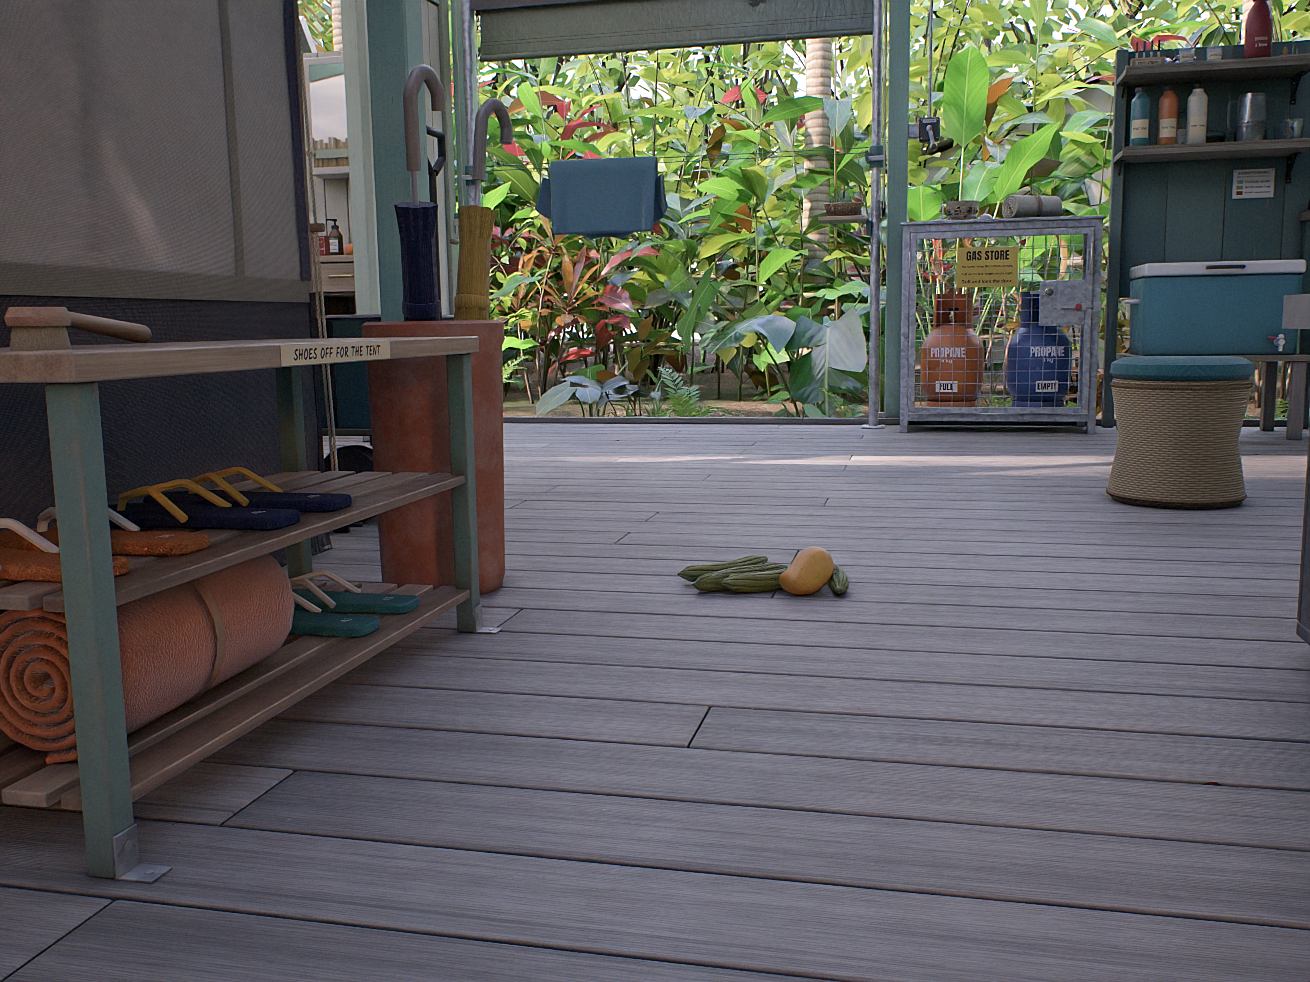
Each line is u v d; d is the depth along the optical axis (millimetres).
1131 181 4876
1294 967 853
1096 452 4093
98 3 1824
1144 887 976
